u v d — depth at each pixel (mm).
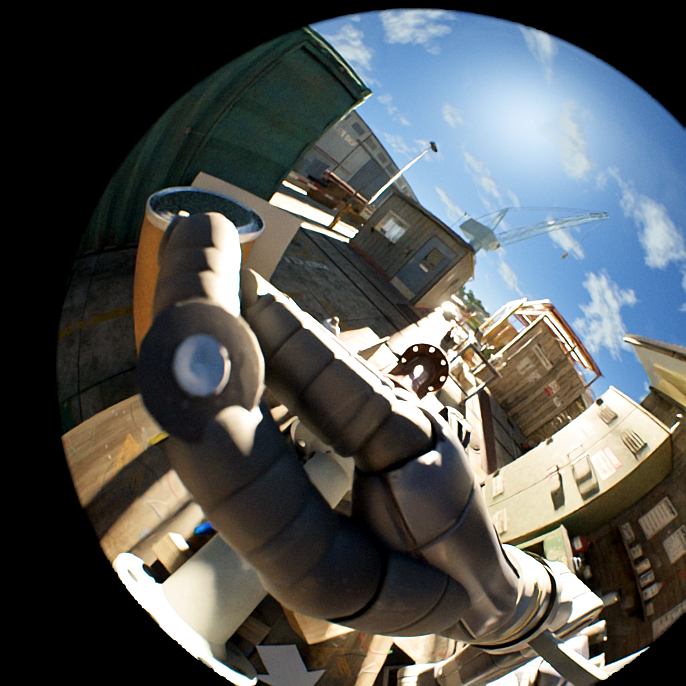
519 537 1188
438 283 6024
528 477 1704
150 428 138
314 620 108
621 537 686
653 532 461
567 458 1481
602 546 781
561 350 5107
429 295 6561
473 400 4325
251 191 1132
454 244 5397
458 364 3454
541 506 1291
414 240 5655
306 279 2462
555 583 51
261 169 1002
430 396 1047
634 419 1068
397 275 6108
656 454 714
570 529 1048
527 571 53
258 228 555
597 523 968
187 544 91
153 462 118
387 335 3240
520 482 1733
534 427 5889
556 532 922
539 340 5286
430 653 415
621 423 1182
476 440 3058
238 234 415
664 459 687
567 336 5699
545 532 1111
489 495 1911
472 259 5630
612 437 1183
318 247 3683
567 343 5666
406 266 5957
